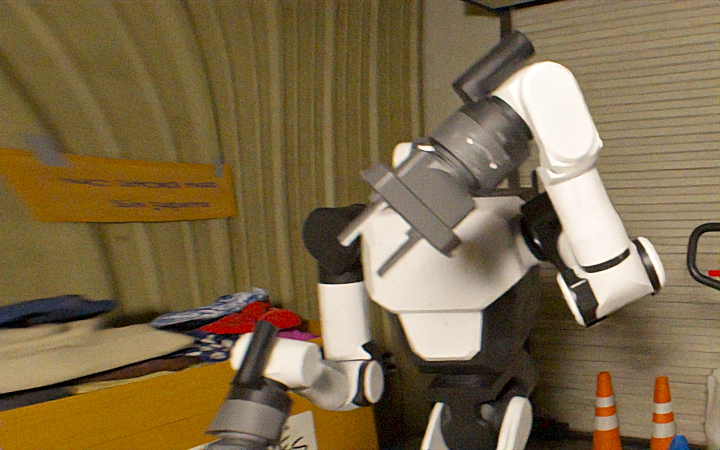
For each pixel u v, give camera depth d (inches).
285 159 96.04
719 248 109.99
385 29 118.02
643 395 119.27
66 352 57.01
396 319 38.76
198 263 82.90
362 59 112.84
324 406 36.89
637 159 113.75
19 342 58.16
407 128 126.28
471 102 24.31
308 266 102.85
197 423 58.21
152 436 55.85
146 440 55.62
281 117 94.46
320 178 105.01
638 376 118.55
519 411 43.71
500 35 118.70
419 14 125.92
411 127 127.39
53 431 52.22
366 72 114.23
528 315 44.08
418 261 36.80
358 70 112.11
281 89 93.99
